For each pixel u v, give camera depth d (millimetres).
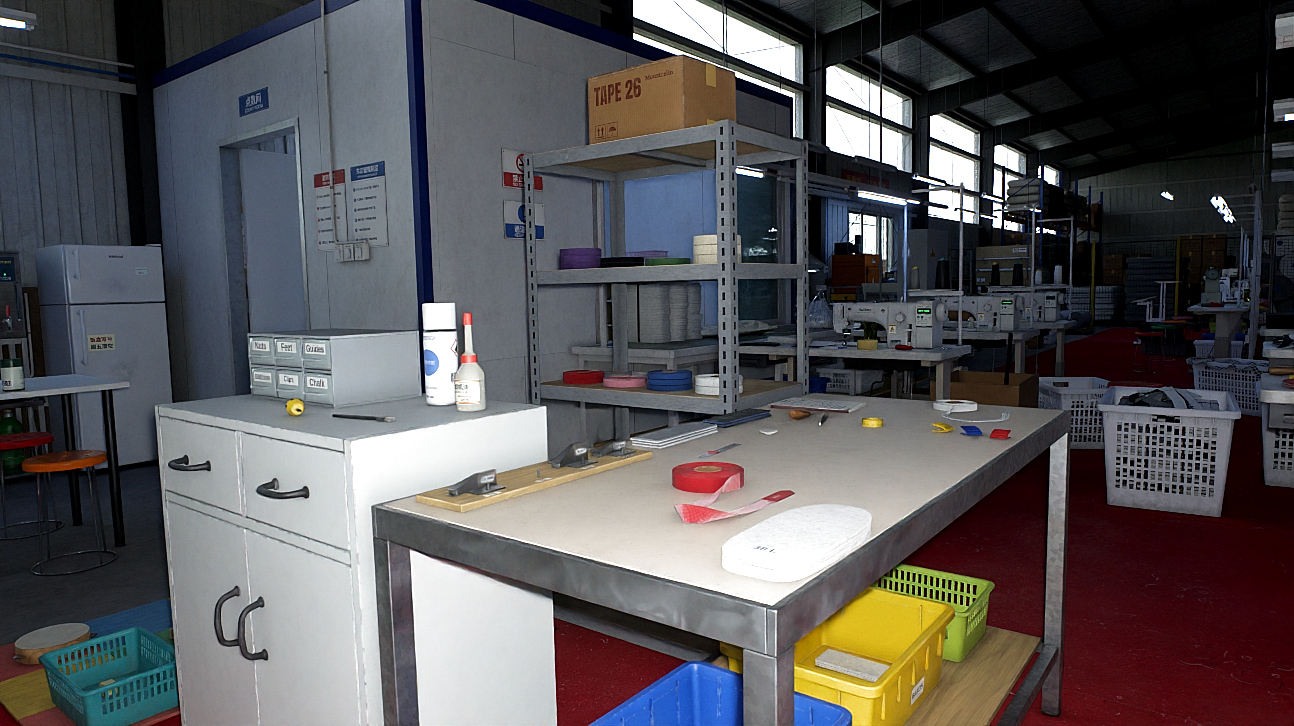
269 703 1466
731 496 1234
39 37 5314
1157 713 2012
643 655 2410
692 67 2214
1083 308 18714
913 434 1703
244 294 5192
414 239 3887
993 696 1738
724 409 2095
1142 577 2936
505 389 4317
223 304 5185
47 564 3339
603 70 4832
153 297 5227
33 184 5321
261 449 1398
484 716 1454
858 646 1947
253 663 1492
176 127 5396
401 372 1685
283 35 4465
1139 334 9332
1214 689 2121
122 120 5706
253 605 1433
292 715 1415
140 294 5165
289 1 6561
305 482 1314
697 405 2150
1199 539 3344
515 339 4359
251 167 5143
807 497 1218
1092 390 5110
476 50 4067
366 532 1247
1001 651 1950
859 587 961
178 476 1629
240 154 5104
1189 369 9502
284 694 1426
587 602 2576
